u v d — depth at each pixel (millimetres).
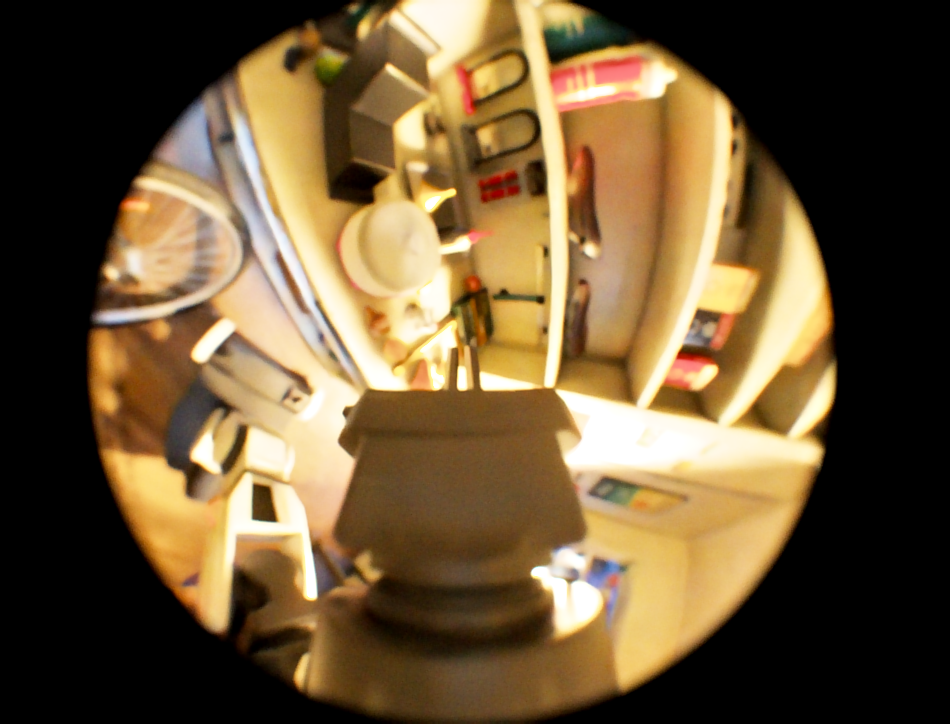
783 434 178
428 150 412
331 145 211
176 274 358
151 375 323
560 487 52
